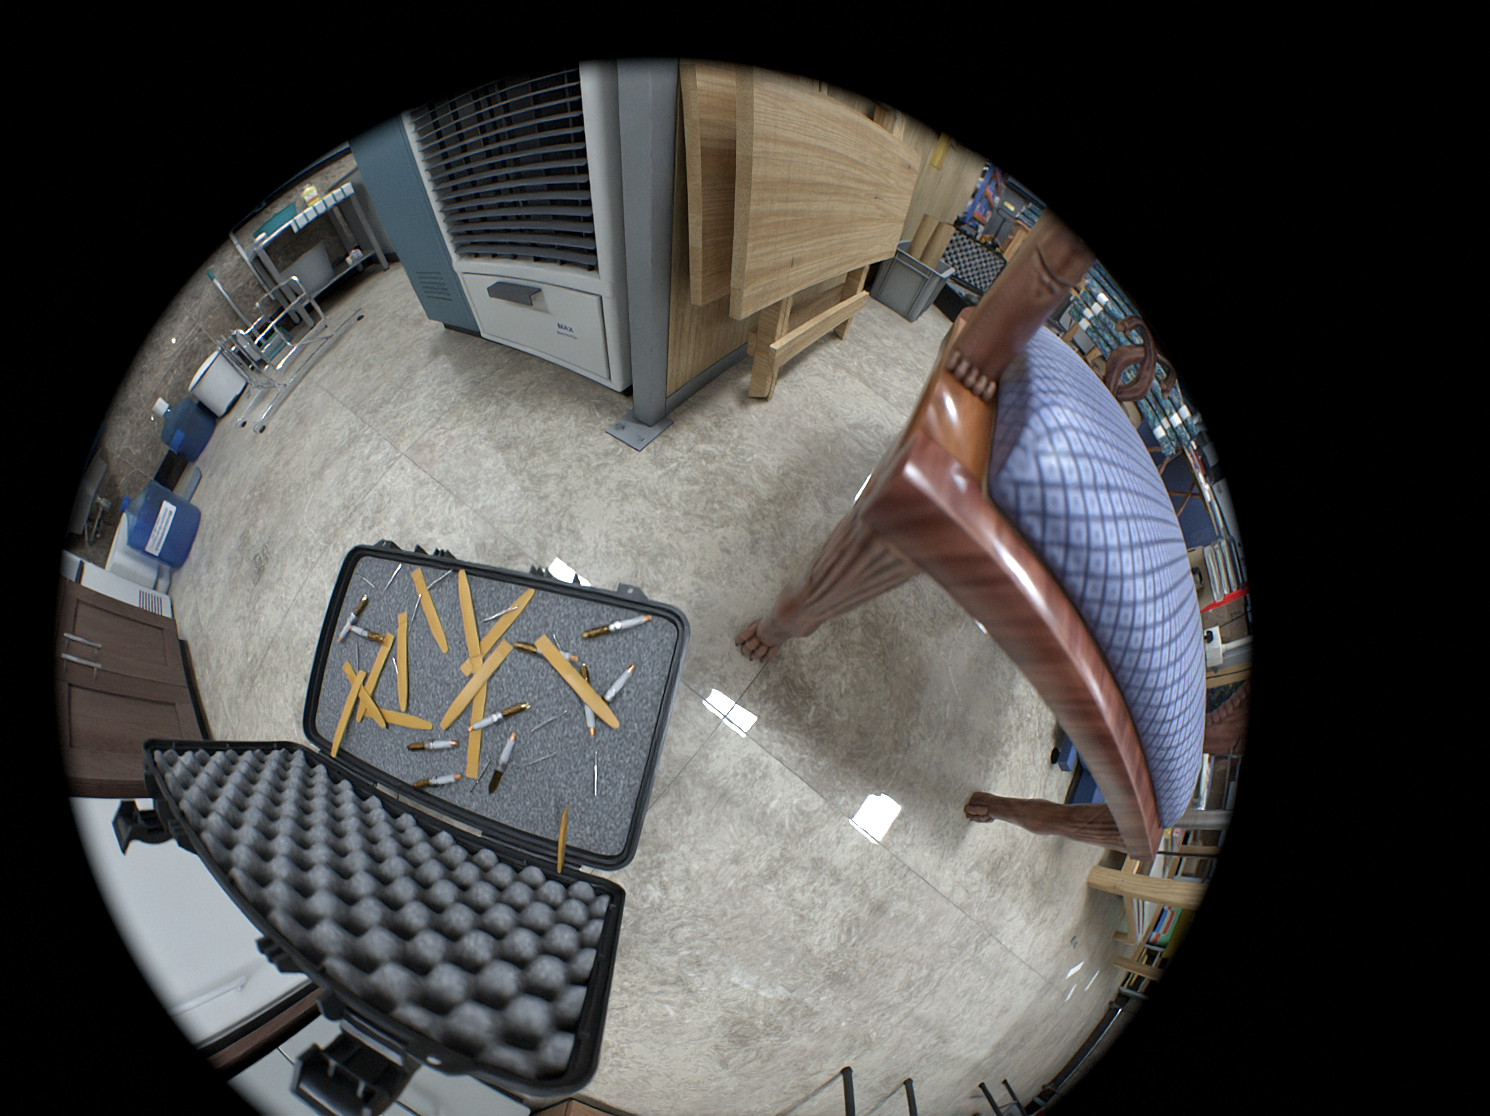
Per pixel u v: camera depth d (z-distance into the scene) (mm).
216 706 545
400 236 311
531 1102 416
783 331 464
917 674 563
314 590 585
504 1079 88
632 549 590
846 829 527
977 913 488
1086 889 459
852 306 529
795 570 586
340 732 400
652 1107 423
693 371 568
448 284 464
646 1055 457
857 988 475
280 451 657
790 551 591
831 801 535
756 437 625
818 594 299
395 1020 102
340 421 657
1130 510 77
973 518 134
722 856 524
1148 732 100
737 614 576
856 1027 455
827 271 354
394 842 291
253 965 224
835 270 363
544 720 425
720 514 600
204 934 163
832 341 685
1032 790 525
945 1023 433
